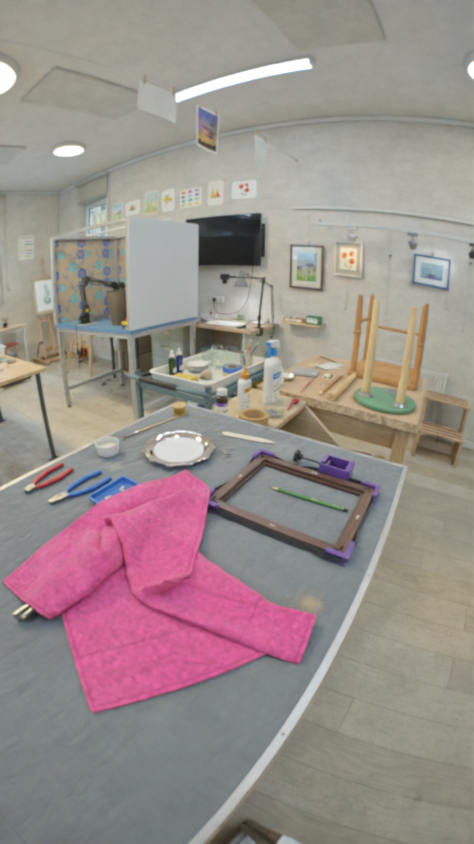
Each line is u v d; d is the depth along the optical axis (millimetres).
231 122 2538
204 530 601
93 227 2332
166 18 918
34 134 2187
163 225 2431
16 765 178
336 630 398
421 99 1496
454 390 2590
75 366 4809
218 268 3523
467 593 1274
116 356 4099
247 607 432
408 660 1017
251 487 725
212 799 185
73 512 623
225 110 2258
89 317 2845
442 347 2539
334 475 735
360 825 423
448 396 2513
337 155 2370
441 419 2681
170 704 298
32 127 2024
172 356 1647
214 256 3379
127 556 496
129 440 905
